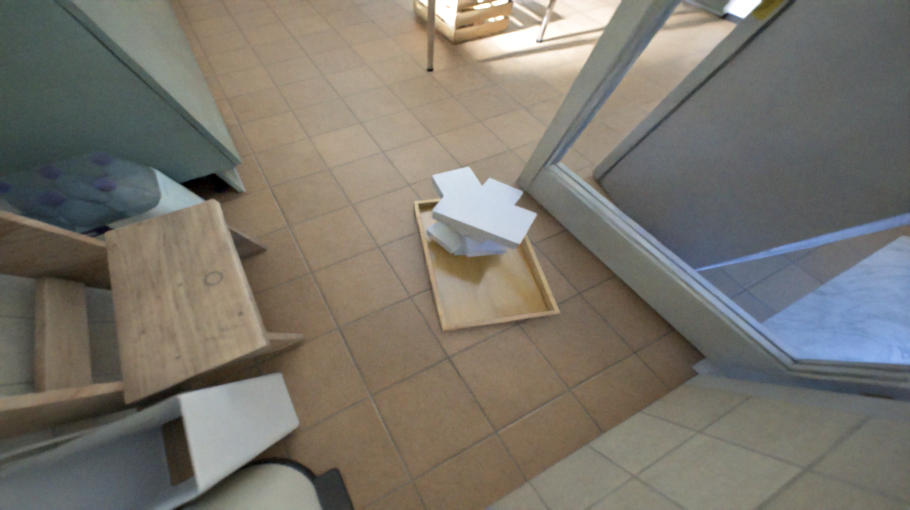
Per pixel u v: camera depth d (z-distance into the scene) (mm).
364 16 1440
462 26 1276
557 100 1133
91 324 634
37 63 459
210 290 503
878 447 336
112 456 502
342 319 716
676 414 557
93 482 460
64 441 486
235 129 1042
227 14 1442
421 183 927
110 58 491
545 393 640
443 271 769
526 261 784
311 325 709
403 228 845
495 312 717
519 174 948
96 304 670
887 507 280
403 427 608
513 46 1317
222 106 1103
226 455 402
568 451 590
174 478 565
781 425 425
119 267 523
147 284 508
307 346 685
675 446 480
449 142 1017
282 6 1485
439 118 1078
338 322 713
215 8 1470
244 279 520
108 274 617
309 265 786
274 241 821
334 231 838
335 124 1058
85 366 520
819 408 424
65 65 475
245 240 720
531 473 572
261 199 892
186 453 585
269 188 913
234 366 663
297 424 599
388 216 865
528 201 895
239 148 997
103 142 605
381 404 628
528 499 516
